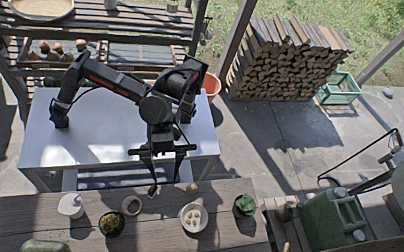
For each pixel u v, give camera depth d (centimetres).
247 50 205.7
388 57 254.3
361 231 140.2
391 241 28.5
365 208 209.8
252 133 228.3
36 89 110.2
